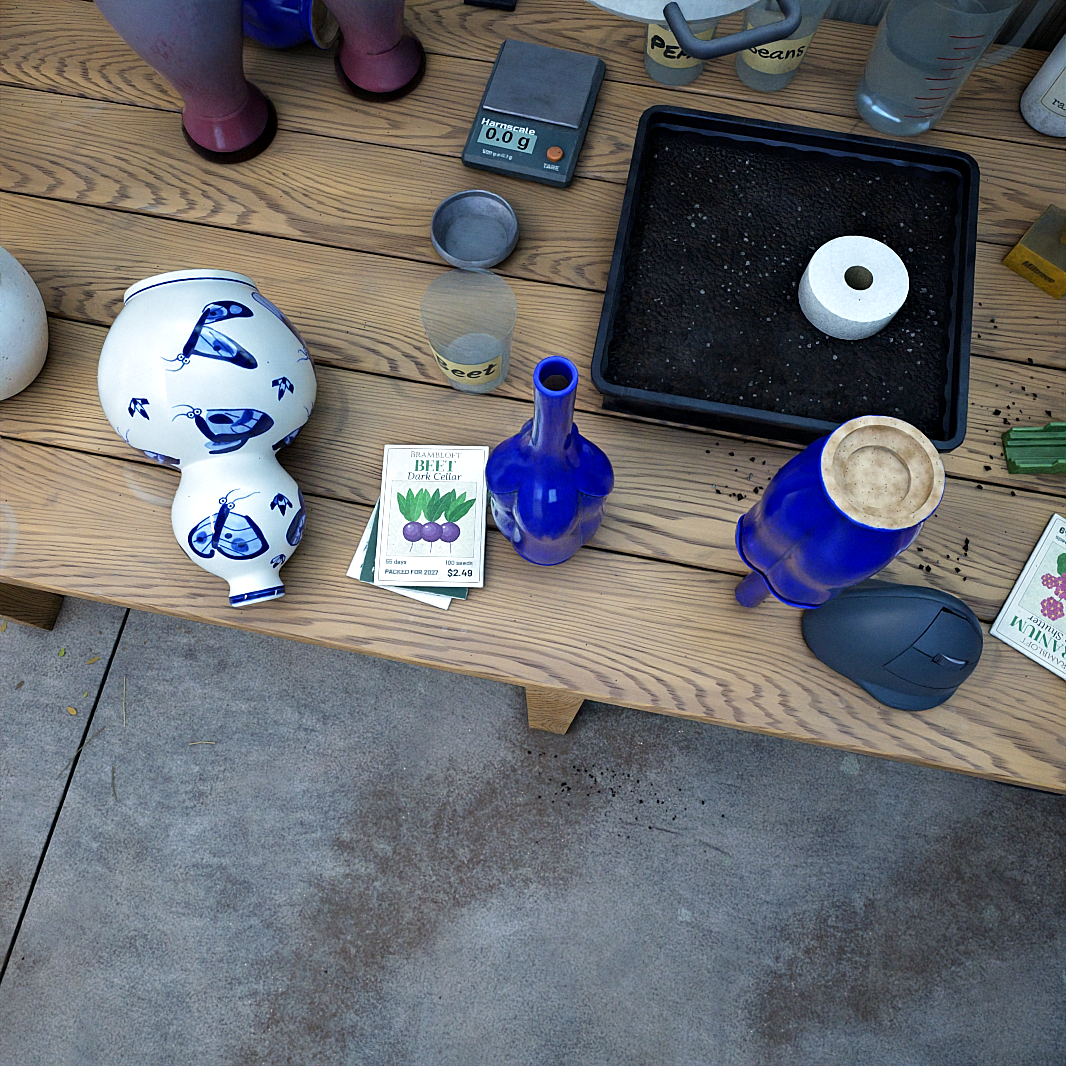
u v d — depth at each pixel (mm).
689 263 659
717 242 665
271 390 550
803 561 425
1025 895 1278
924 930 1263
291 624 617
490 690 1374
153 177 736
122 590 625
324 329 691
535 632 614
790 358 634
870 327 621
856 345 638
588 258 709
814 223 671
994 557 630
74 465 655
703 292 652
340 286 703
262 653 1394
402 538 627
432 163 739
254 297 566
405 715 1363
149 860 1299
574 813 1316
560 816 1315
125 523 641
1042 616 613
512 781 1331
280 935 1266
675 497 646
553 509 497
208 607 621
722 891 1282
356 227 720
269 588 579
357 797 1325
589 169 737
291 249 714
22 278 619
